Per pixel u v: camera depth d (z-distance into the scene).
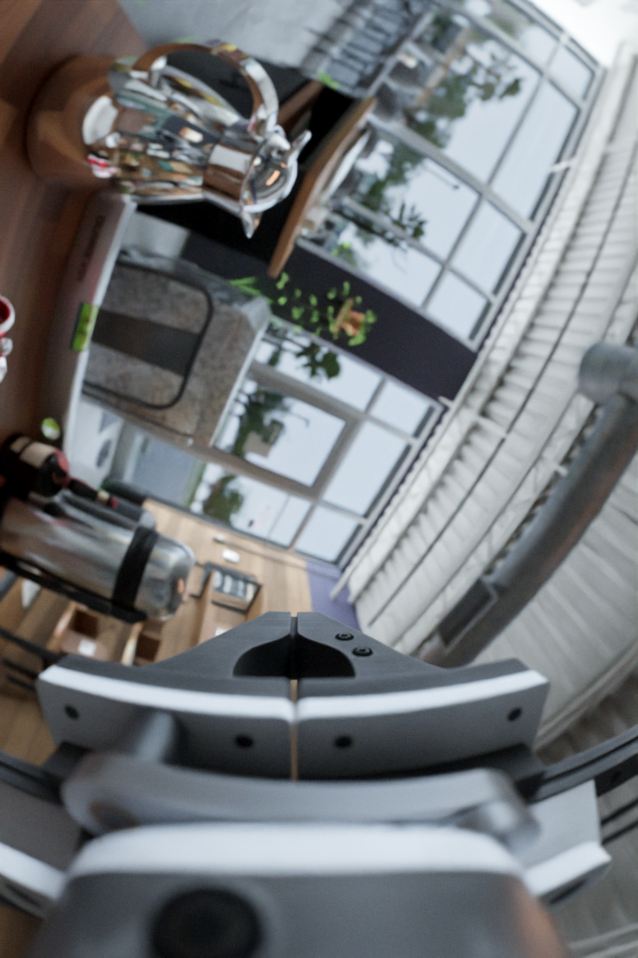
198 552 3.261
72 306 0.316
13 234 0.189
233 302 1.287
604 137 1.802
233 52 0.117
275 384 3.199
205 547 3.380
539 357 2.422
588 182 2.048
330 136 0.881
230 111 0.170
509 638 1.808
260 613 2.501
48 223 0.225
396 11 1.470
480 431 2.885
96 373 1.235
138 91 0.131
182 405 1.337
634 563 1.251
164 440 3.258
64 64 0.104
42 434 0.389
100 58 0.112
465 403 3.241
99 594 0.377
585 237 2.128
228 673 0.067
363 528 3.938
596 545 1.526
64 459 0.356
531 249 2.790
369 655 0.079
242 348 1.243
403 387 3.304
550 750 1.190
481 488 2.581
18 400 0.318
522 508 2.078
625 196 1.672
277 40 1.263
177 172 0.184
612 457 1.148
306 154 1.308
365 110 0.909
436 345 3.041
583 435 1.832
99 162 0.162
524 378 2.545
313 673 0.089
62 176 0.170
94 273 0.302
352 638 0.090
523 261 2.844
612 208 1.812
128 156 0.163
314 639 0.090
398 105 2.033
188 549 0.453
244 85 0.792
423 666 0.071
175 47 0.108
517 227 2.753
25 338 0.285
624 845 0.538
